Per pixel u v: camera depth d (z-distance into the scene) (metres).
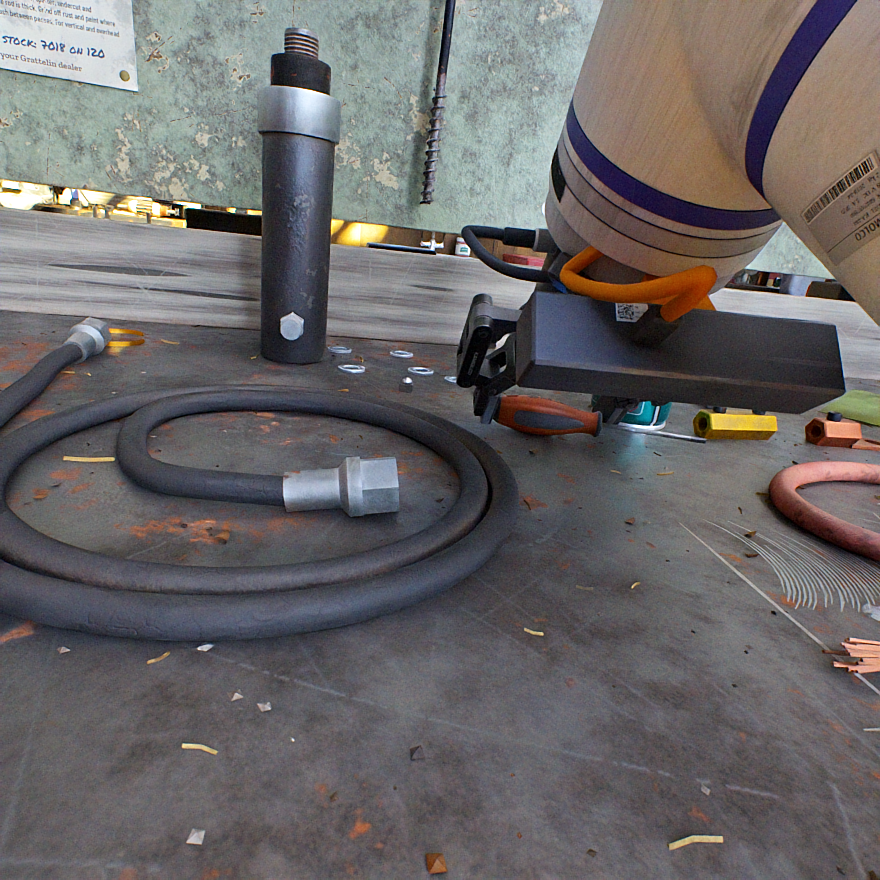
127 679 0.160
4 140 0.565
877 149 0.126
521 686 0.175
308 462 0.316
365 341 0.659
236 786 0.134
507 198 0.662
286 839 0.124
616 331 0.215
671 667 0.190
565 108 0.639
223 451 0.317
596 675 0.183
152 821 0.125
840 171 0.135
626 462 0.374
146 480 0.256
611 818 0.137
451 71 0.608
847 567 0.271
